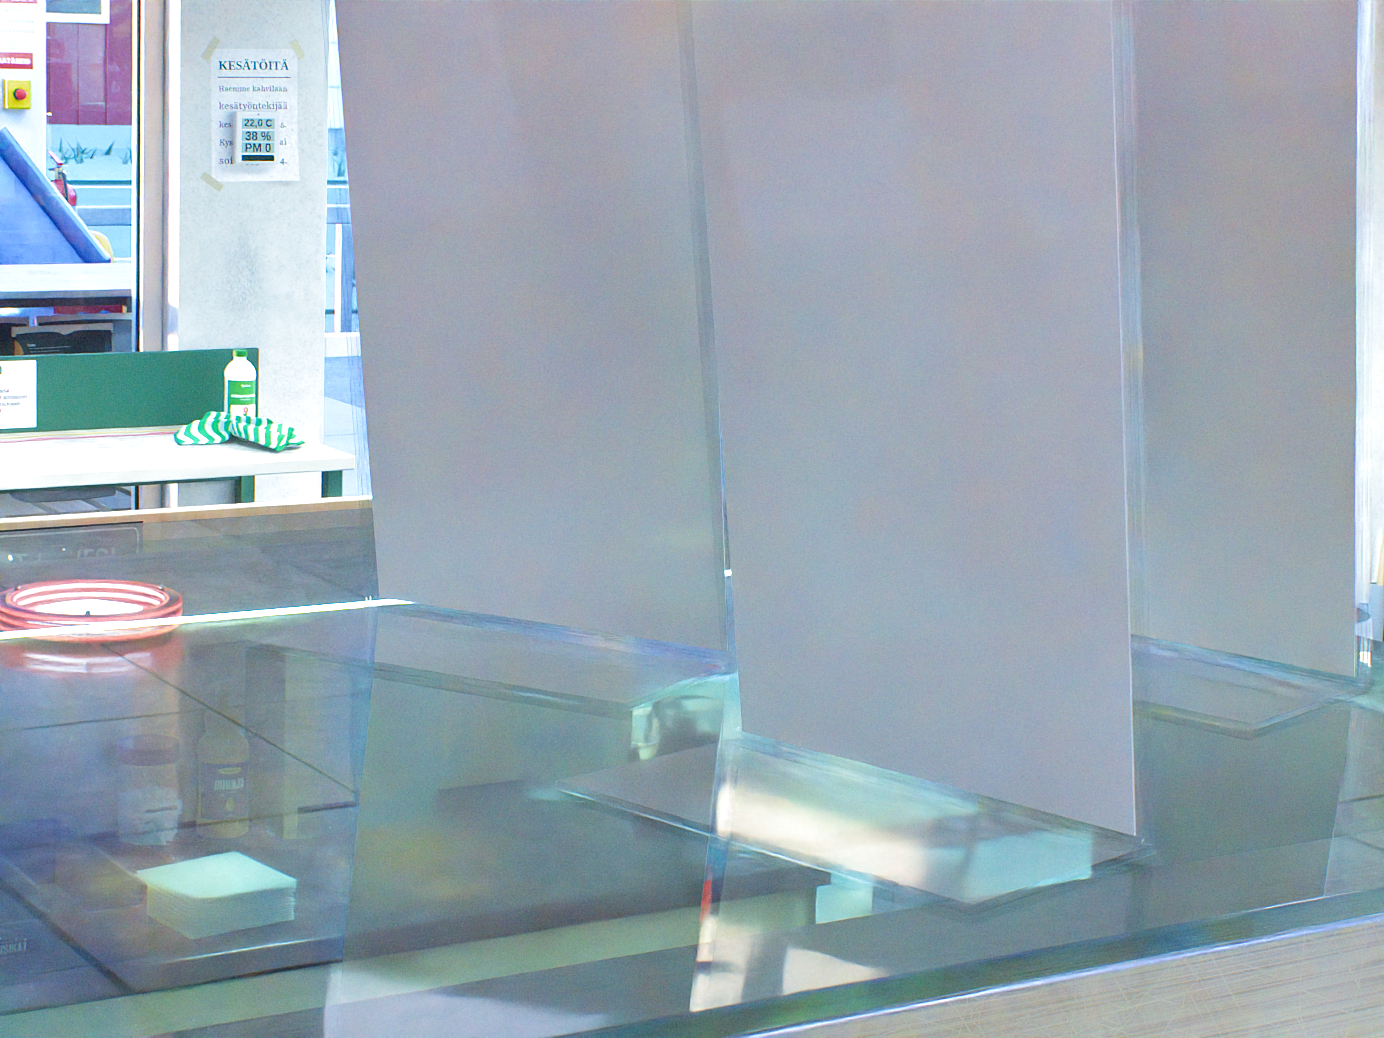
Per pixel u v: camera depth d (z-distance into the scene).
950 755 0.836
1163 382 1.020
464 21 0.978
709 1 0.823
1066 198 0.754
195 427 6.222
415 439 1.041
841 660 0.856
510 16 0.969
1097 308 0.757
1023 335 0.776
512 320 1.005
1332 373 0.975
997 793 0.827
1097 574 0.780
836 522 0.842
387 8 0.992
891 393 0.814
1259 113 0.966
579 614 1.030
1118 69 0.997
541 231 0.989
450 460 1.037
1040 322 0.771
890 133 0.789
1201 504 1.024
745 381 0.853
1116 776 0.794
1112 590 0.778
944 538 0.815
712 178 0.841
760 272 0.837
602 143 0.967
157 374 6.390
